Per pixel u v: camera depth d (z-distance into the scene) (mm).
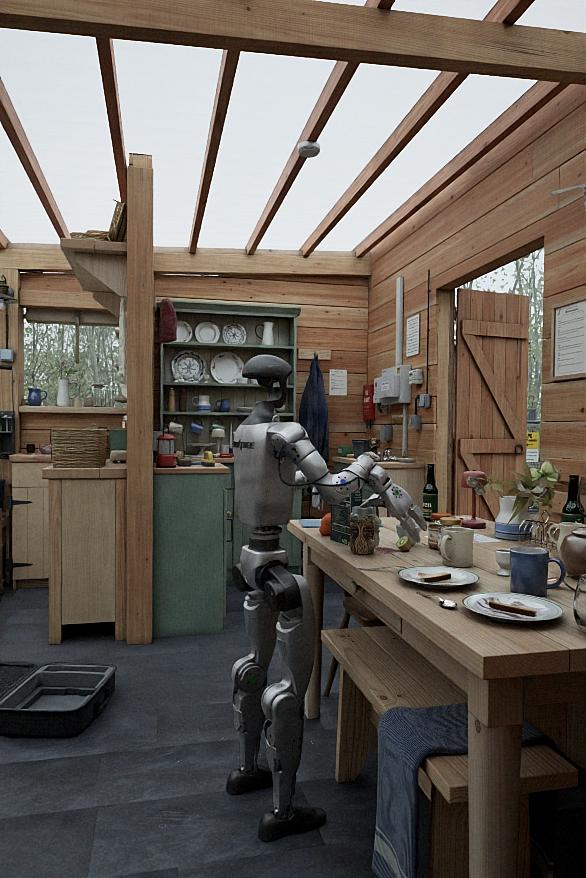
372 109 2842
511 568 1355
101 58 2169
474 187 3372
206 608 3285
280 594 1625
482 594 1277
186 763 2023
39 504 4160
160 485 3213
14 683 2393
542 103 2602
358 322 5040
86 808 1779
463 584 1354
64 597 3124
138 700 2488
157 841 1640
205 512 3269
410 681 1630
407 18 1979
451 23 2013
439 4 2106
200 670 2803
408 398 4192
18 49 2250
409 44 1983
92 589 3154
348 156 3307
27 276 4481
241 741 1885
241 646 3117
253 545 1739
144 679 2697
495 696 1058
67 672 2516
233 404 4811
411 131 2811
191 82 2523
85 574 3144
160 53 2338
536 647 1017
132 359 3084
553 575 1529
